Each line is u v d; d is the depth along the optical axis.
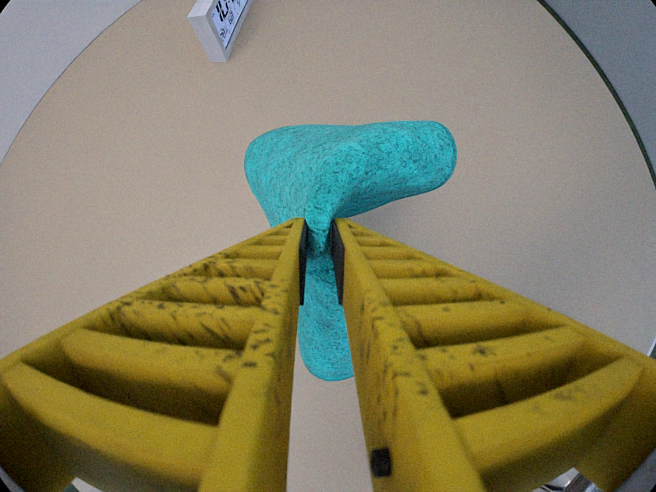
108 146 0.317
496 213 0.337
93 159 0.315
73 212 0.312
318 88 0.331
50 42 0.228
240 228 0.323
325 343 0.143
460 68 0.341
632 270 0.351
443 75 0.339
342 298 0.070
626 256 0.350
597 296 0.343
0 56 0.130
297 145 0.138
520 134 0.342
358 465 0.320
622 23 0.662
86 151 0.315
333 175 0.095
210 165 0.323
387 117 0.334
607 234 0.348
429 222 0.332
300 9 0.334
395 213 0.331
